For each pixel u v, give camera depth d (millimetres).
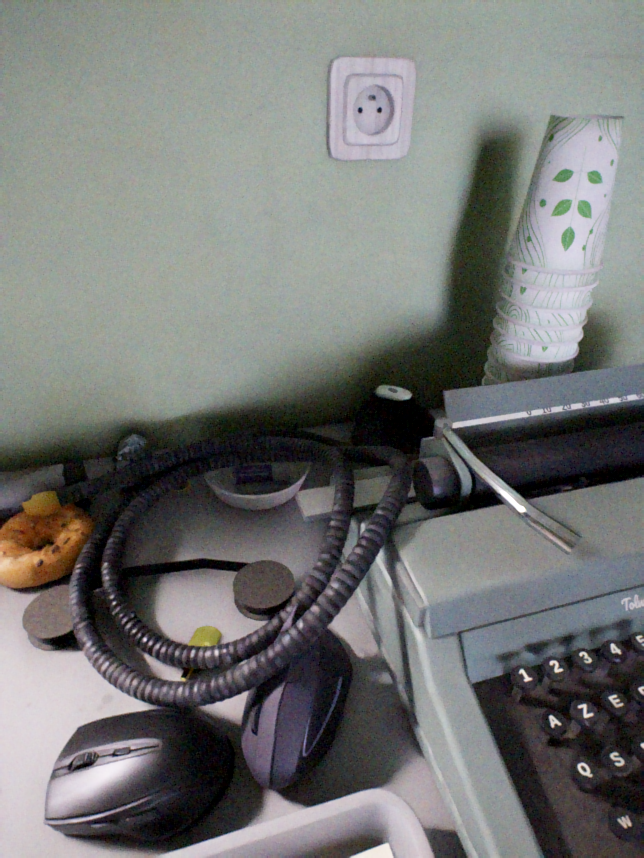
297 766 318
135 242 517
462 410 444
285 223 546
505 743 316
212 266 548
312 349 629
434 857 282
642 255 690
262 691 334
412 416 585
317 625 320
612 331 743
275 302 587
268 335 604
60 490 491
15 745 353
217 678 332
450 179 570
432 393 711
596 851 283
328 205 549
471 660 327
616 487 403
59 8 416
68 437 601
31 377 555
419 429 585
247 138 498
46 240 495
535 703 333
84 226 498
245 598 435
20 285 508
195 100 471
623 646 335
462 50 509
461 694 313
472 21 499
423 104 525
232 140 495
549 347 488
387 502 362
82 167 474
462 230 604
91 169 476
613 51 549
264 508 542
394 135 519
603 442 427
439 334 667
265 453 554
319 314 608
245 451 555
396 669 367
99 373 573
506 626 334
